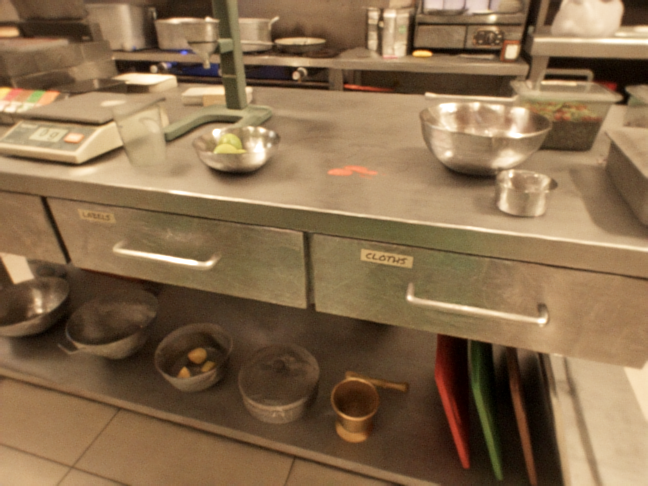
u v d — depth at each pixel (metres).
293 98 1.193
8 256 2.095
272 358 1.108
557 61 2.430
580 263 0.517
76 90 1.184
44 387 1.395
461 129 0.778
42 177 0.701
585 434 0.996
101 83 1.247
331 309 0.677
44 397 1.361
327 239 0.607
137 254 0.679
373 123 0.961
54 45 1.179
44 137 0.761
